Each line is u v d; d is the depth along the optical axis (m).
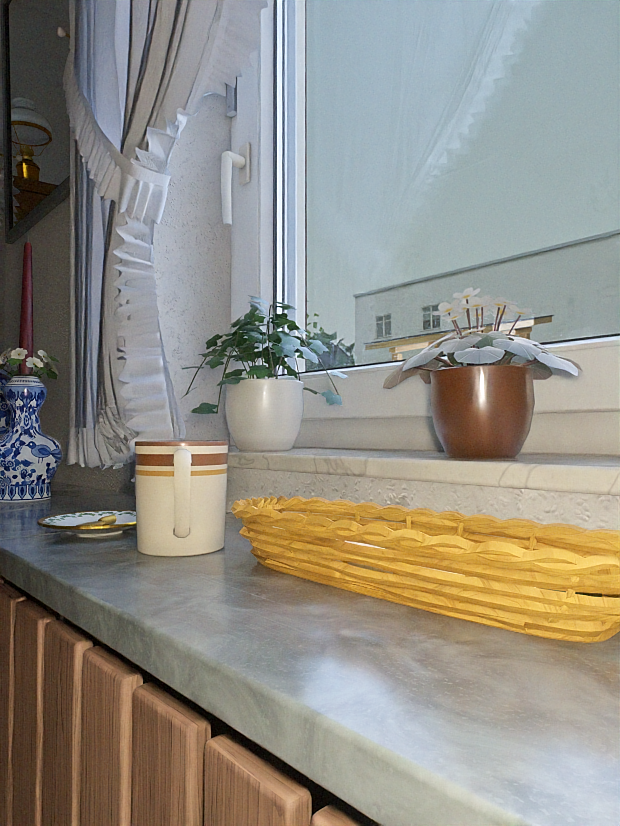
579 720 0.199
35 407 0.864
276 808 0.235
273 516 0.405
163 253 1.009
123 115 0.817
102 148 0.849
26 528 0.606
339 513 0.468
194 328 1.048
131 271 0.838
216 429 1.074
